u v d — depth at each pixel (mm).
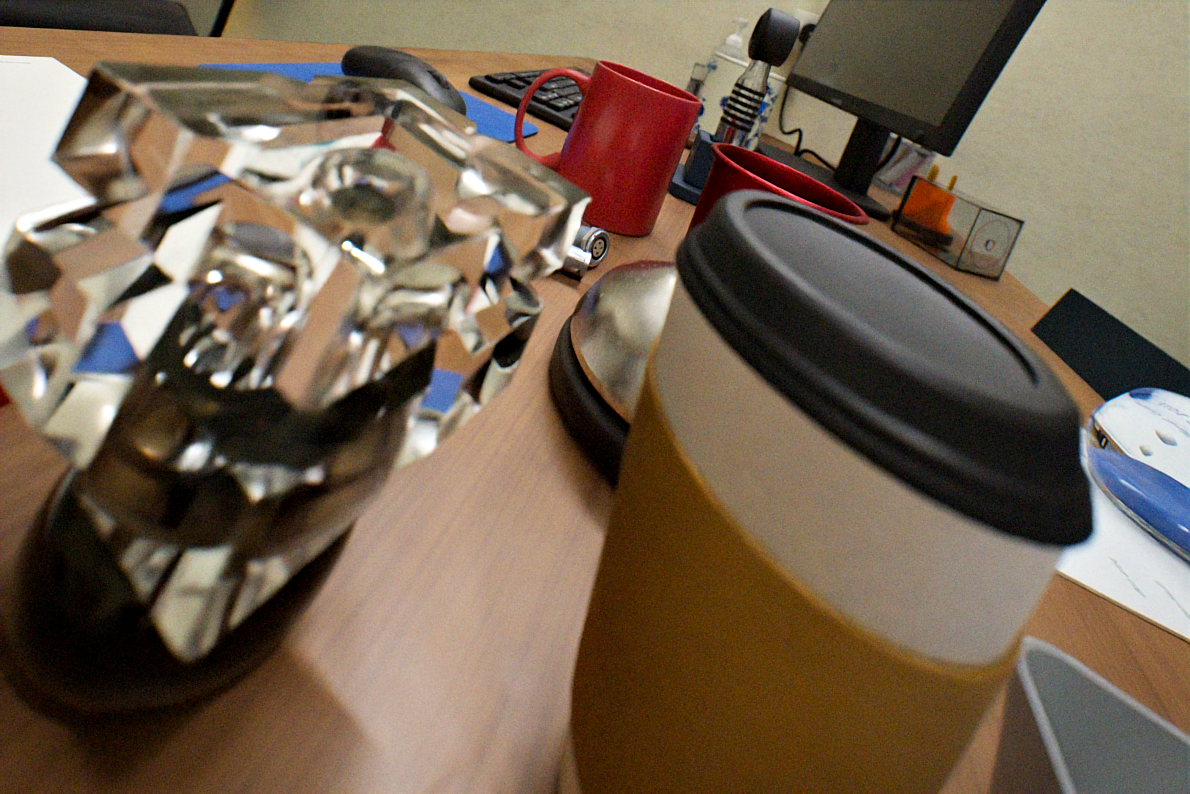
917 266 125
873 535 80
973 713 84
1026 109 1082
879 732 82
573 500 170
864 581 81
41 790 96
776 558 85
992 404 81
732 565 87
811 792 84
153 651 99
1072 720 139
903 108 661
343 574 134
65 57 330
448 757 114
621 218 354
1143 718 136
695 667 89
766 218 121
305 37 1580
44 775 97
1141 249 1031
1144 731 136
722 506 89
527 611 140
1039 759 120
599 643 106
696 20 1262
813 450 82
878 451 78
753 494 87
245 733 108
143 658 98
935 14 699
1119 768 136
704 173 492
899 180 1039
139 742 103
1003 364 100
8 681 105
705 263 104
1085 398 428
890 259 128
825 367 84
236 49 438
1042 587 85
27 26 1141
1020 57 1088
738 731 86
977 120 1101
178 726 106
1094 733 137
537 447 182
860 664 81
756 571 85
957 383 82
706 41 1253
